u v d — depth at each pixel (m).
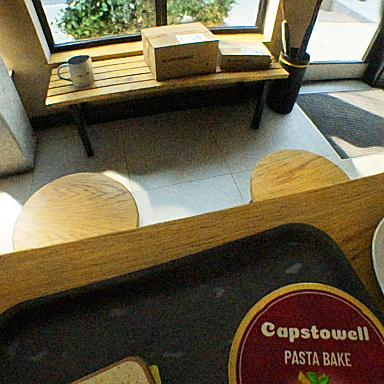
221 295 0.263
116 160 1.651
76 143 1.735
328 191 0.353
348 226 0.320
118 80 1.409
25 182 1.523
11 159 1.461
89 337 0.232
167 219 1.411
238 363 0.181
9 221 1.357
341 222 0.324
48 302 0.234
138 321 0.245
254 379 0.175
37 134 1.785
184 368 0.221
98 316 0.245
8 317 0.222
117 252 0.291
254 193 0.710
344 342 0.190
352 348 0.187
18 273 0.268
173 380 0.214
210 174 1.607
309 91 2.242
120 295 0.256
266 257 0.289
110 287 0.248
